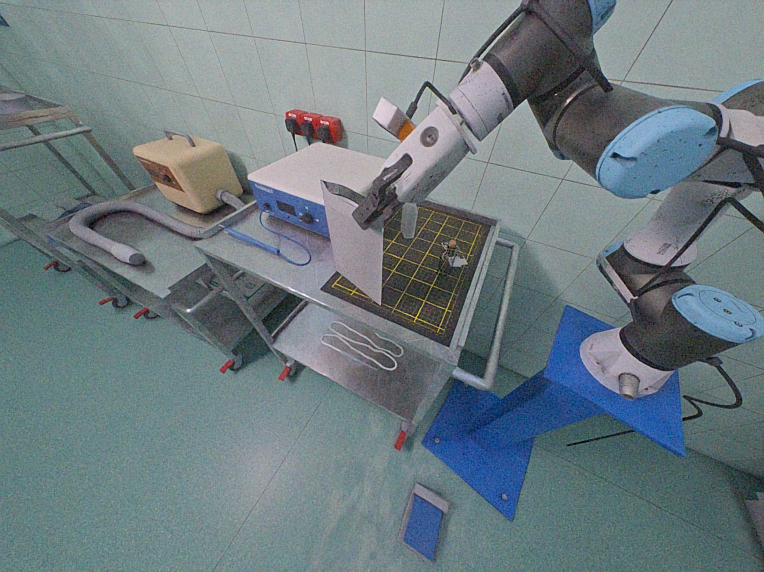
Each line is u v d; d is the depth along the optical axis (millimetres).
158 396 1148
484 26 514
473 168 711
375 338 1050
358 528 887
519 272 880
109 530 858
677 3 404
